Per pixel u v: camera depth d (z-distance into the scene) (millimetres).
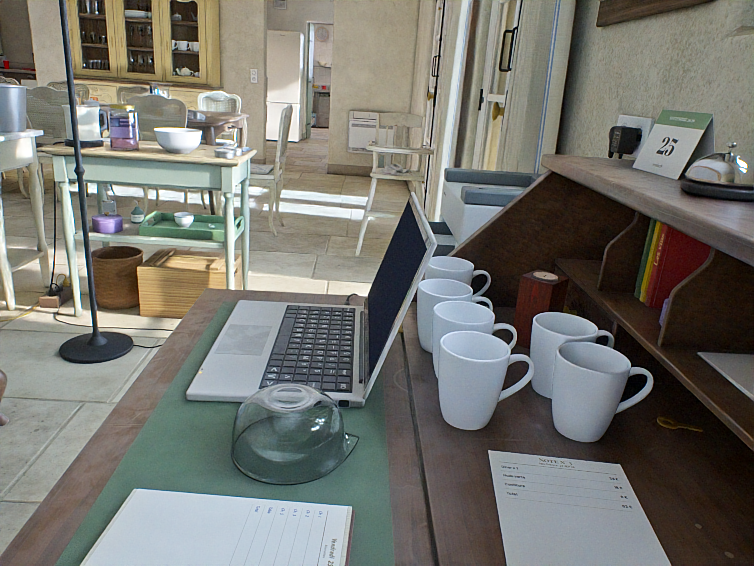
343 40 6794
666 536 548
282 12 10233
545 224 1051
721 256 675
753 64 877
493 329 783
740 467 662
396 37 6796
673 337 709
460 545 519
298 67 9957
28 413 1949
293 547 489
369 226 4811
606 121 1392
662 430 725
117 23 6314
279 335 881
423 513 555
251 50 6809
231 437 650
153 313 2758
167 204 5060
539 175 1525
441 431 689
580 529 548
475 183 1512
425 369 837
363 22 6734
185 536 493
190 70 6846
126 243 3875
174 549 478
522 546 522
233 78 6909
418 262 689
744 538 553
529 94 1626
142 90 5789
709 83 986
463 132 3334
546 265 1077
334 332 904
